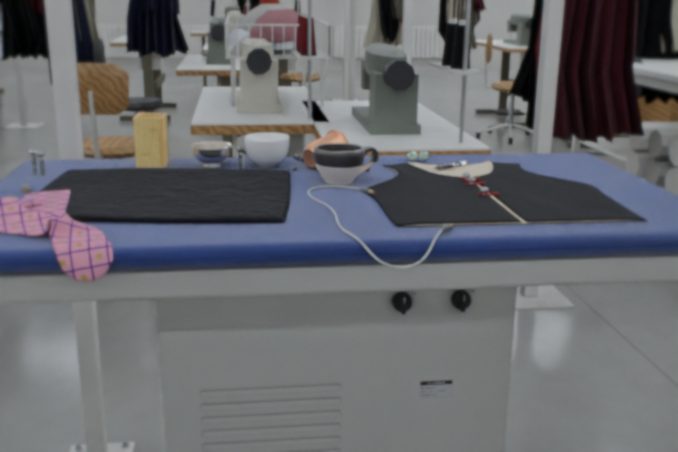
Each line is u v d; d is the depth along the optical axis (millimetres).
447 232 1333
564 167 1840
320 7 12915
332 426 1629
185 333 1534
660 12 4784
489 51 6902
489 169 1801
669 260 1383
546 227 1369
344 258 1286
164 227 1340
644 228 1370
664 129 3838
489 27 13353
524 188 1620
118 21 12589
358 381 1610
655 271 1386
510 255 1323
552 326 3185
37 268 1228
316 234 1313
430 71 13182
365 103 3706
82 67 3841
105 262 1229
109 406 2535
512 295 1598
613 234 1344
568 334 3113
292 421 1618
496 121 8194
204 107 3518
